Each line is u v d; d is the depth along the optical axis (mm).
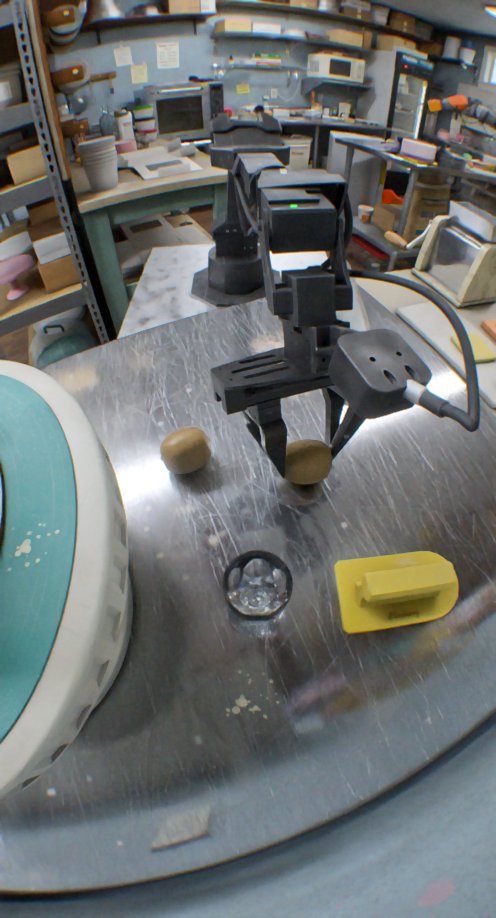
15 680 121
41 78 565
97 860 166
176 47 1932
